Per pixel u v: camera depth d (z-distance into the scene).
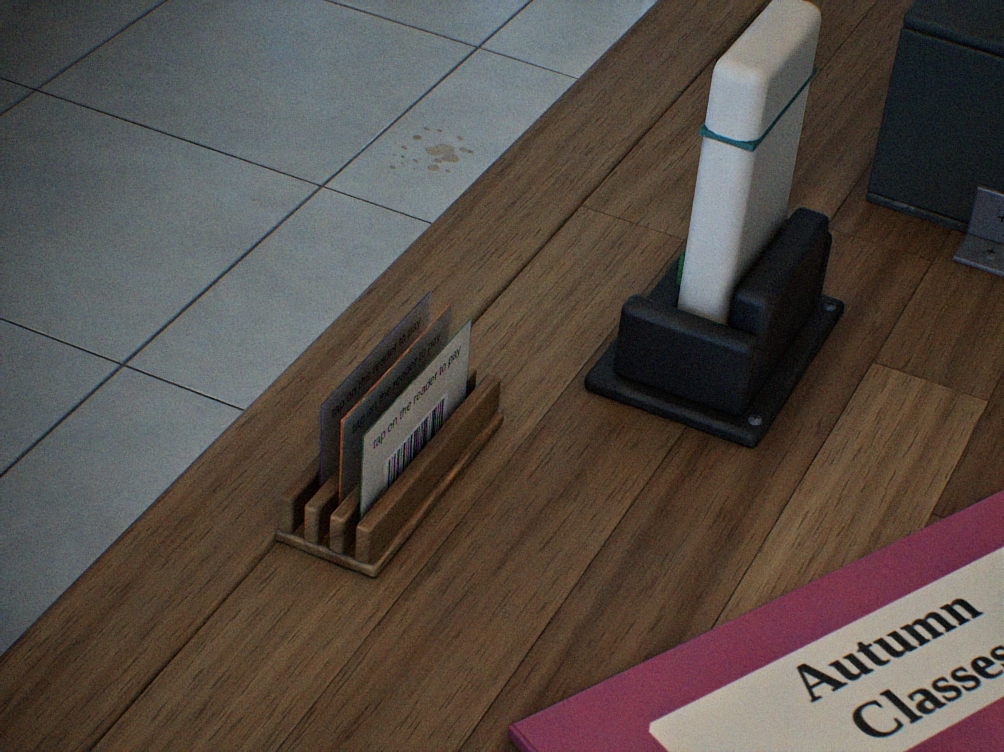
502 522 0.814
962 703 0.756
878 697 0.754
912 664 0.769
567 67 2.971
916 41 0.969
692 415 0.869
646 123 1.065
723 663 0.759
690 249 0.848
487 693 0.742
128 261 2.485
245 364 2.355
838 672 0.762
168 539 0.785
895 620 0.787
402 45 2.968
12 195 2.566
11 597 2.028
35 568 2.063
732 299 0.861
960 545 0.825
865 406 0.899
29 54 2.836
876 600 0.794
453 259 0.951
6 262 2.456
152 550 0.780
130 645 0.740
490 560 0.797
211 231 2.553
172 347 2.365
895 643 0.777
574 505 0.827
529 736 0.720
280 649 0.747
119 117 2.737
